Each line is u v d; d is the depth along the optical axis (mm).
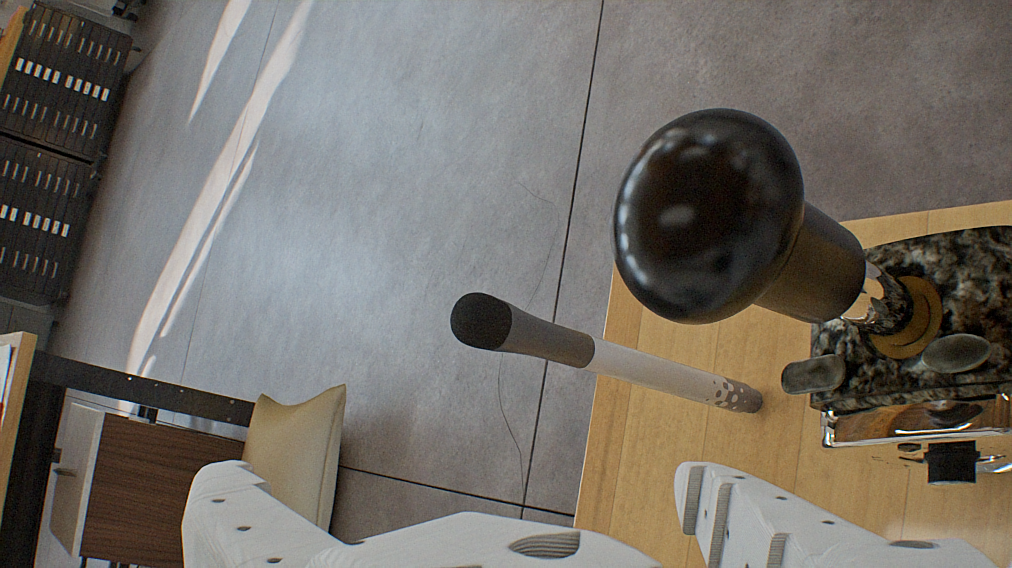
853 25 1231
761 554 107
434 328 1919
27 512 2705
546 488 1503
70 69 5983
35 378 2068
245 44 3836
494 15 2084
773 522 107
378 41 2602
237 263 3073
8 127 5686
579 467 1453
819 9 1291
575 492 1445
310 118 2877
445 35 2259
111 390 2202
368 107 2520
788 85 1307
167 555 2336
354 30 2788
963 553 65
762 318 314
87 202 6426
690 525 135
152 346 3733
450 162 2056
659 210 136
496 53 2026
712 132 136
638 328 363
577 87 1739
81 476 2246
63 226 5916
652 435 341
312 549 92
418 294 2011
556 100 1784
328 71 2868
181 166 4157
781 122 1301
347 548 69
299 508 1942
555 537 68
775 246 130
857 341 192
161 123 4864
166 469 2359
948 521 238
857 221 292
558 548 68
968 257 176
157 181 4513
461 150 2031
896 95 1144
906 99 1130
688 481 133
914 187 1090
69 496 2325
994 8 1043
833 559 67
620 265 147
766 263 130
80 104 6026
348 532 1986
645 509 333
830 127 1225
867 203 1144
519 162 1830
